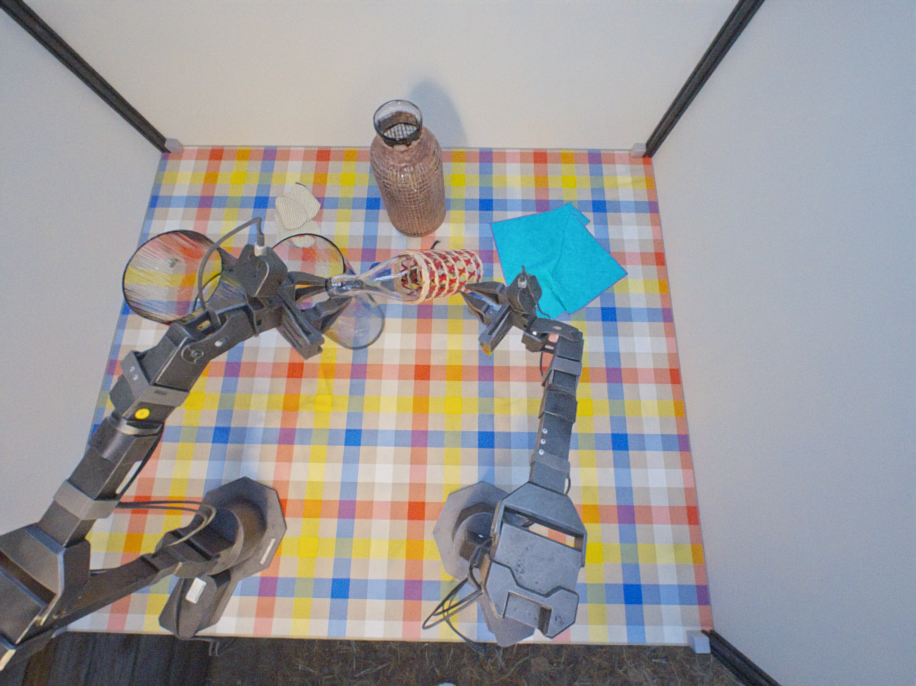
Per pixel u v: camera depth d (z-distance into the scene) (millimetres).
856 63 462
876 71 439
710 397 731
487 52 729
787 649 547
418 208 792
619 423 805
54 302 730
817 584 503
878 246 435
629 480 775
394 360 841
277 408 815
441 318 866
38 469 706
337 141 971
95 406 816
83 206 783
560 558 357
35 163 693
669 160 891
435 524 756
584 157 976
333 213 936
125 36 707
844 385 473
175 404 385
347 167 971
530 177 961
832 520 485
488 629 701
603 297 877
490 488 764
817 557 504
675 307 857
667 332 855
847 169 472
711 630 703
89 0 645
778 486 570
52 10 661
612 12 654
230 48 728
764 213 604
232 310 400
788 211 559
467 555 585
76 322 773
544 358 841
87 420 799
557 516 381
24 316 680
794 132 550
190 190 955
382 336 855
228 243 917
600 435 798
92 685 958
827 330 496
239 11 661
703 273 758
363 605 720
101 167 821
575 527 378
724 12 649
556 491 401
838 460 479
